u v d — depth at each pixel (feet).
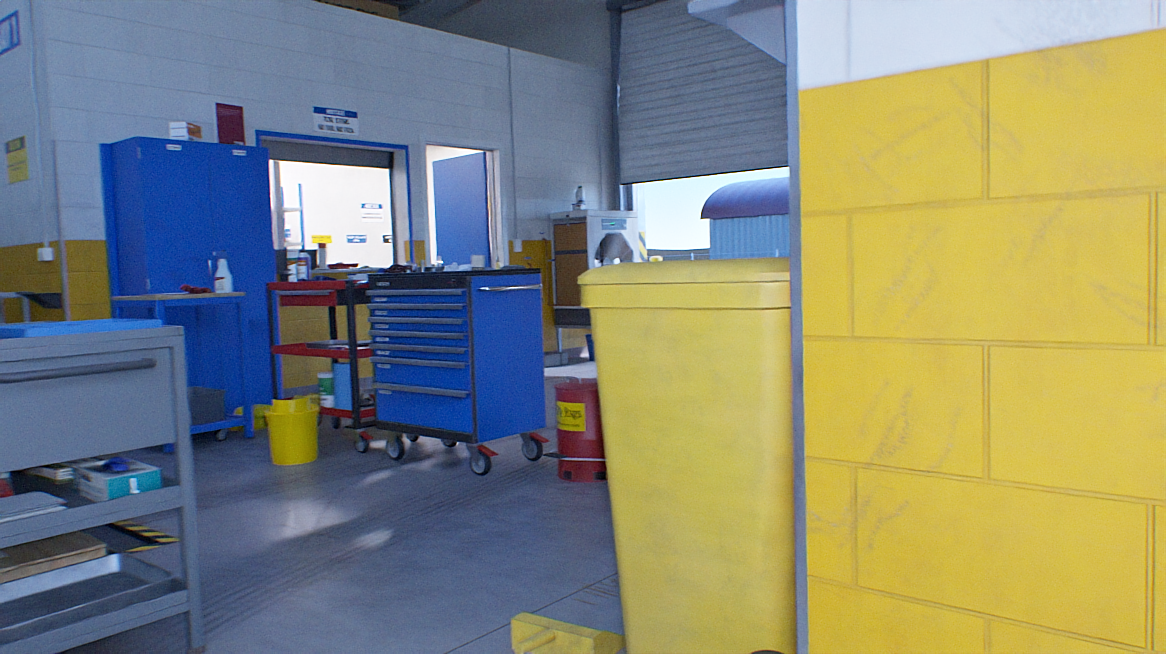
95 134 17.838
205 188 18.105
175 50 19.049
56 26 17.256
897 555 4.422
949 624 4.278
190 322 17.911
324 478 13.097
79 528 6.400
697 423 5.537
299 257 16.050
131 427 6.719
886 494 4.436
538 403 13.668
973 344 4.110
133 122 18.403
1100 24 3.684
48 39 17.152
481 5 35.157
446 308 12.696
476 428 12.672
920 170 4.209
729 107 27.554
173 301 15.294
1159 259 3.610
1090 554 3.855
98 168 17.892
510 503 11.342
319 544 9.891
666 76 29.174
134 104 18.412
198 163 17.984
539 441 13.645
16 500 6.593
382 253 37.646
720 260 5.427
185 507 6.990
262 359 19.143
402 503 11.525
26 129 18.113
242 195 18.727
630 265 5.808
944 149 4.130
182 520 7.005
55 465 7.695
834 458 4.605
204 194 18.091
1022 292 3.956
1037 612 4.014
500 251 26.809
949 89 4.096
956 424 4.187
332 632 7.443
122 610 6.646
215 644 7.280
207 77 19.603
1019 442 4.010
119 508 6.617
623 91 30.350
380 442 15.738
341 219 36.047
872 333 4.422
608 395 5.985
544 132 28.085
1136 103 3.622
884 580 4.476
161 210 17.427
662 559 5.858
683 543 5.727
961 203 4.098
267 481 13.031
